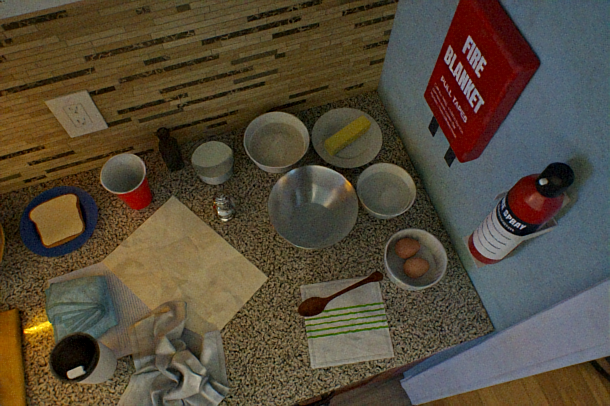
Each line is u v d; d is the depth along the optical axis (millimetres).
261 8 900
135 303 1023
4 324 988
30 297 1028
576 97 612
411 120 1107
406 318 1012
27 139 1000
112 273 1050
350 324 1006
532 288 832
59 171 1123
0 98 885
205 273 1050
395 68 1109
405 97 1103
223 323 1006
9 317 994
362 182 1100
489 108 730
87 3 723
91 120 1003
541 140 699
